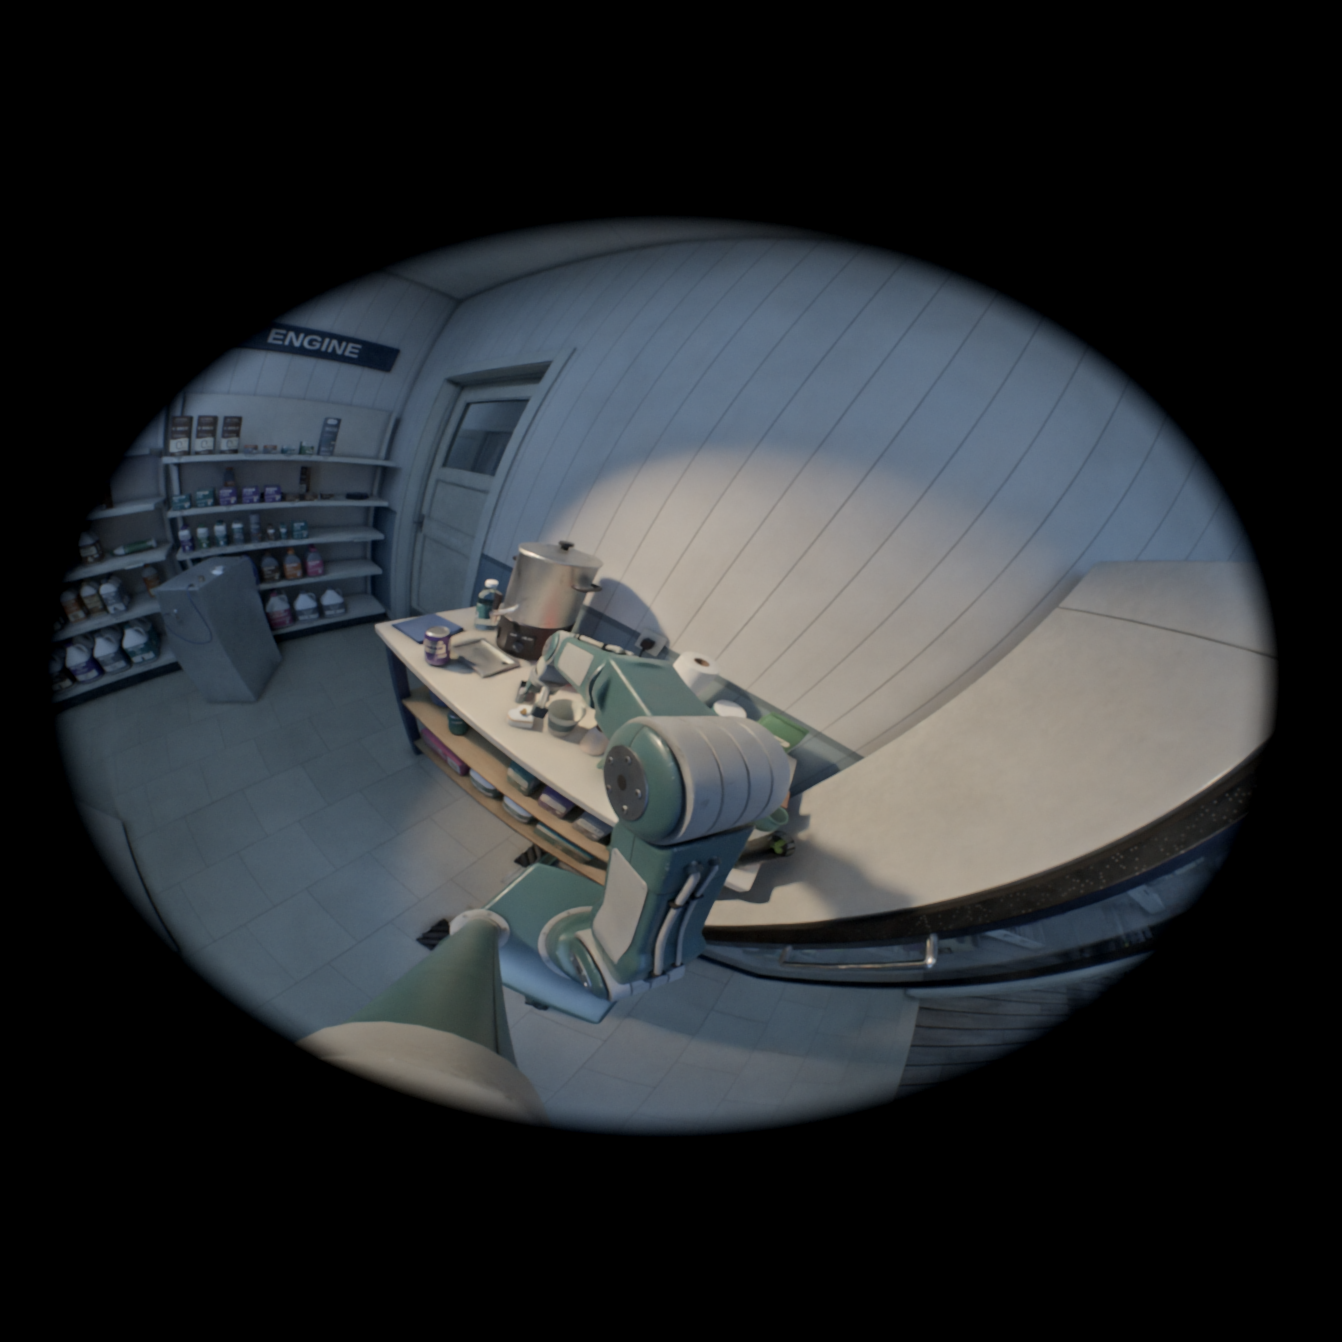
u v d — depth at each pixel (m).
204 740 0.604
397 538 1.417
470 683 0.680
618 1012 0.505
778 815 0.521
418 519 1.422
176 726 0.530
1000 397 0.225
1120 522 0.228
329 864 0.608
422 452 1.069
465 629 0.853
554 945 0.265
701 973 0.727
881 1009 0.543
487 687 0.693
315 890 0.499
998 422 0.270
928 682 0.637
